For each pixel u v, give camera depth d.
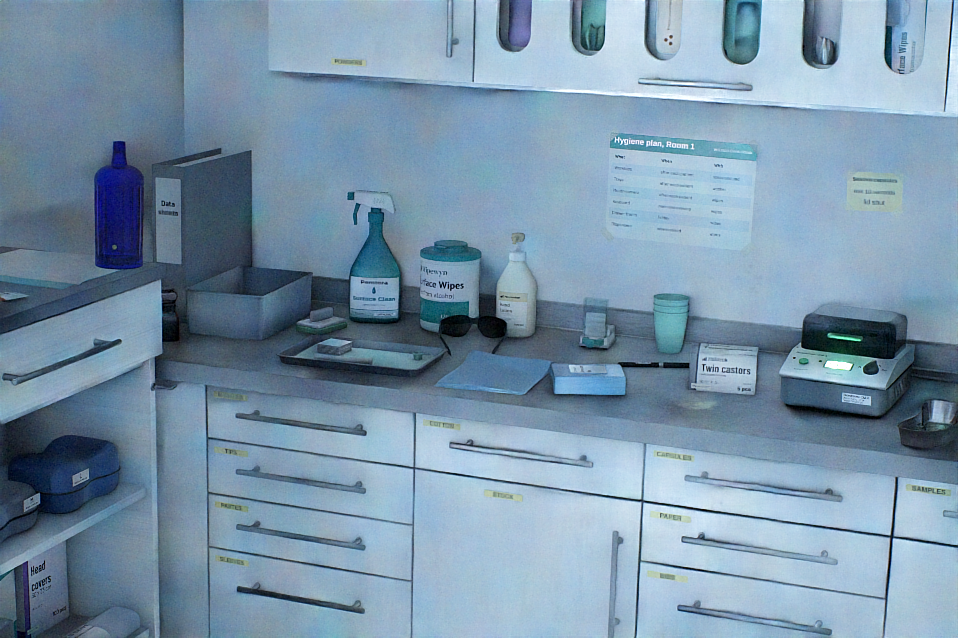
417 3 3.271
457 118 3.642
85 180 3.545
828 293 3.431
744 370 3.160
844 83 3.015
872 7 2.973
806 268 3.437
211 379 3.278
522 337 3.545
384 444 3.202
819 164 3.387
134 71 3.671
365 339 3.501
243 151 3.840
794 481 2.932
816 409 3.081
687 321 3.527
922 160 3.315
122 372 3.153
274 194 3.833
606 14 3.144
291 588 3.337
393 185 3.725
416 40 3.286
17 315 2.775
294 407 3.255
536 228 3.626
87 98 3.521
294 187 3.812
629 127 3.511
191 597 3.425
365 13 3.313
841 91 3.020
